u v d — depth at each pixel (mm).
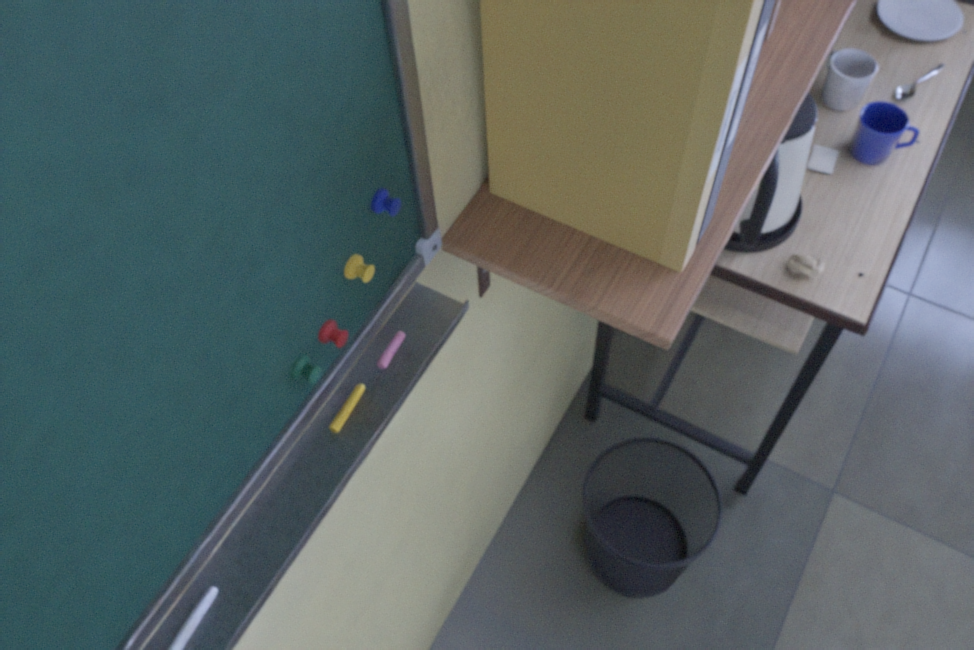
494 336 1275
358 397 785
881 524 1881
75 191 443
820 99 1521
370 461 1032
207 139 515
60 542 550
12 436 475
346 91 624
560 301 904
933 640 1750
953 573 1819
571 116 807
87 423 526
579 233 933
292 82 564
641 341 2153
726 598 1811
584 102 784
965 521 1876
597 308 881
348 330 789
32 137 407
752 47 699
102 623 632
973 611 1776
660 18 672
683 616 1796
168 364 572
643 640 1774
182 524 673
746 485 1892
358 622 1264
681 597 1816
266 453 742
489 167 934
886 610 1785
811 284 1315
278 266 640
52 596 566
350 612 1210
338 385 863
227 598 699
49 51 396
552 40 748
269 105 553
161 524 646
